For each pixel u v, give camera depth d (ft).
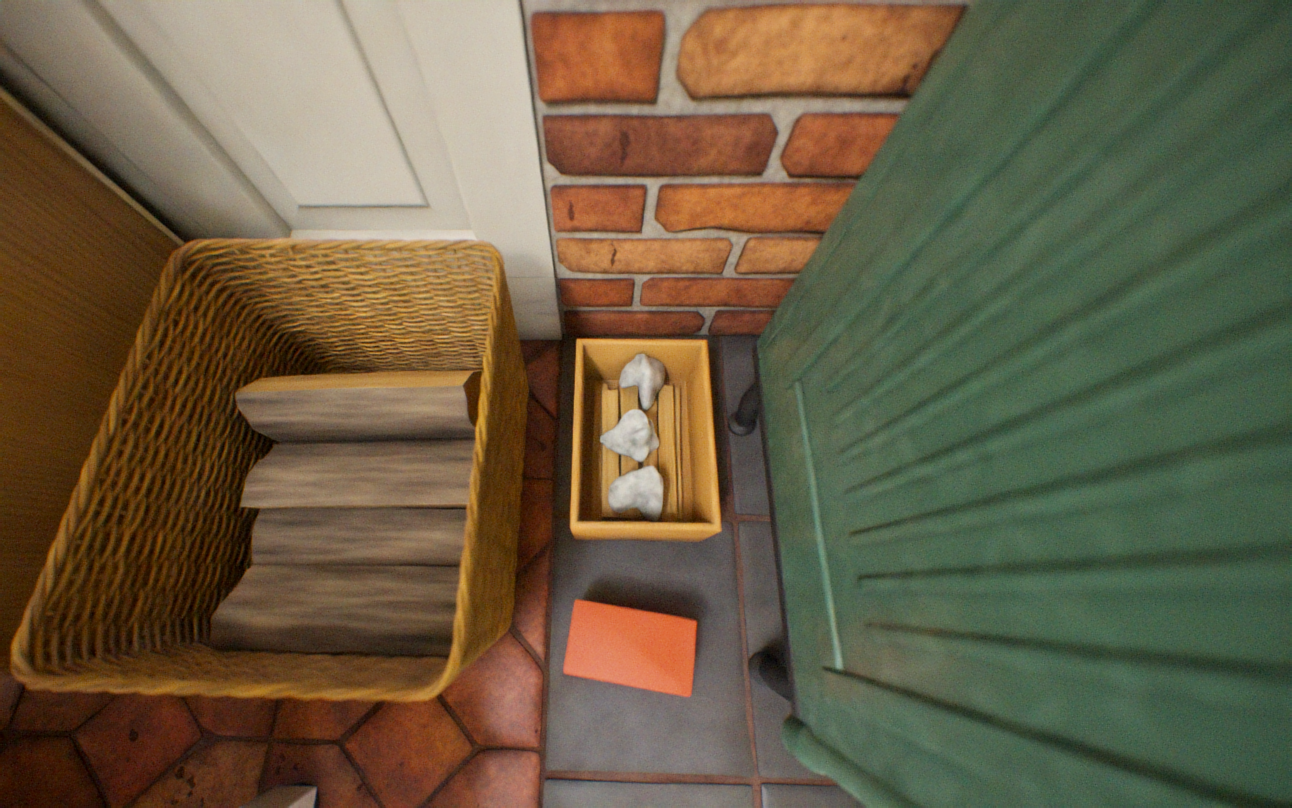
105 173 1.296
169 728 1.594
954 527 0.644
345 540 1.447
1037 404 0.531
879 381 0.820
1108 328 0.458
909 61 0.978
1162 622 0.411
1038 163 0.535
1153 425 0.420
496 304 1.207
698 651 1.633
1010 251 0.569
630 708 1.579
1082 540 0.480
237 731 1.586
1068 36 0.491
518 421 1.682
